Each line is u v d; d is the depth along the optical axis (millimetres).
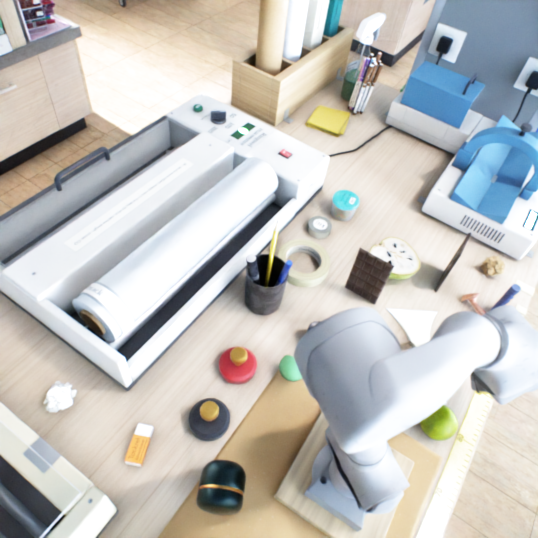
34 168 2307
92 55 3019
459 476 708
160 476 664
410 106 1212
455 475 708
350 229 1017
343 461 574
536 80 1196
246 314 850
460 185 1001
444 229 1049
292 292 893
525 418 1751
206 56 3170
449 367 277
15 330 781
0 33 1857
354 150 1189
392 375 265
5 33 1870
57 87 2205
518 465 1636
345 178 1124
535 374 402
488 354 319
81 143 2463
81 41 3113
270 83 1145
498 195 1010
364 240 1000
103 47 3096
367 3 3151
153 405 727
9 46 1905
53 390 685
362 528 613
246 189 878
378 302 900
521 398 1802
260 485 670
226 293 875
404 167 1176
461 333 296
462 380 289
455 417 726
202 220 809
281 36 1102
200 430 689
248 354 776
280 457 698
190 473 670
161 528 624
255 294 801
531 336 416
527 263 1010
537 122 1287
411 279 946
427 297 921
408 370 269
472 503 1539
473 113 1233
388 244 939
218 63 3130
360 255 828
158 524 626
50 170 2310
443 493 690
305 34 1247
